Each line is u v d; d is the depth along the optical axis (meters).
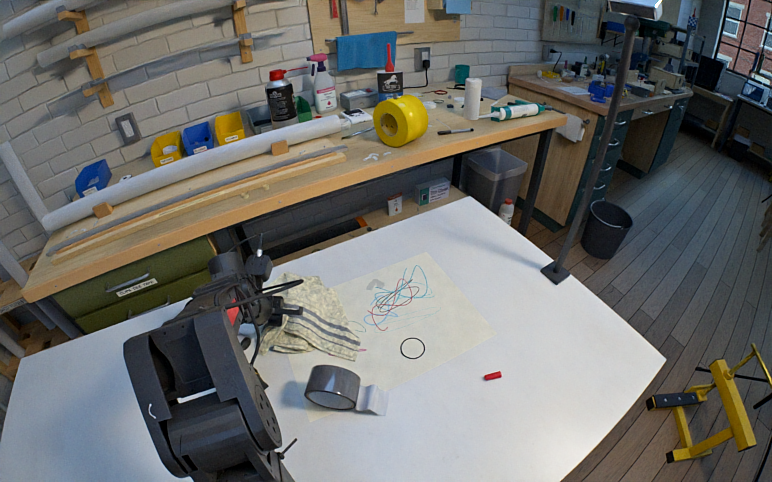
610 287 1.503
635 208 2.051
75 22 0.708
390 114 0.928
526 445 0.433
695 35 1.877
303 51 1.219
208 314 0.205
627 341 0.549
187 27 0.950
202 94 1.125
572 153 1.569
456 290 0.723
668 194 2.178
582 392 0.486
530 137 1.814
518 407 0.490
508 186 1.880
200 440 0.170
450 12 1.250
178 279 0.797
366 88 1.319
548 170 1.775
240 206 0.741
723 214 1.888
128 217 0.701
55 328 1.108
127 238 0.675
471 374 0.555
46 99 0.795
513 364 0.559
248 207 0.745
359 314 0.691
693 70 2.948
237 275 0.420
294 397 0.543
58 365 0.562
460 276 0.757
